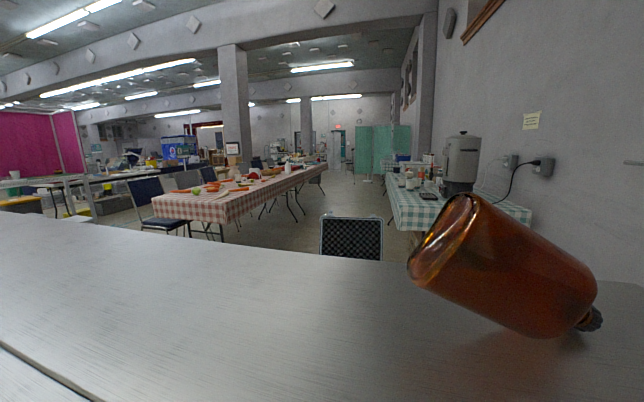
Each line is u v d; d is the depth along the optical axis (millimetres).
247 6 4046
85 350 202
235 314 257
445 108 2975
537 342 199
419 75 3720
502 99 1587
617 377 161
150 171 4319
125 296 286
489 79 1776
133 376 179
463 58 2325
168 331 230
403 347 207
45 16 4081
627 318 217
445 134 2973
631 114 727
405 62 7061
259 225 3193
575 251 945
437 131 3369
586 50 900
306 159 7289
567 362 177
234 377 181
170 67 7479
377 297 282
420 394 163
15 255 401
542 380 165
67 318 243
